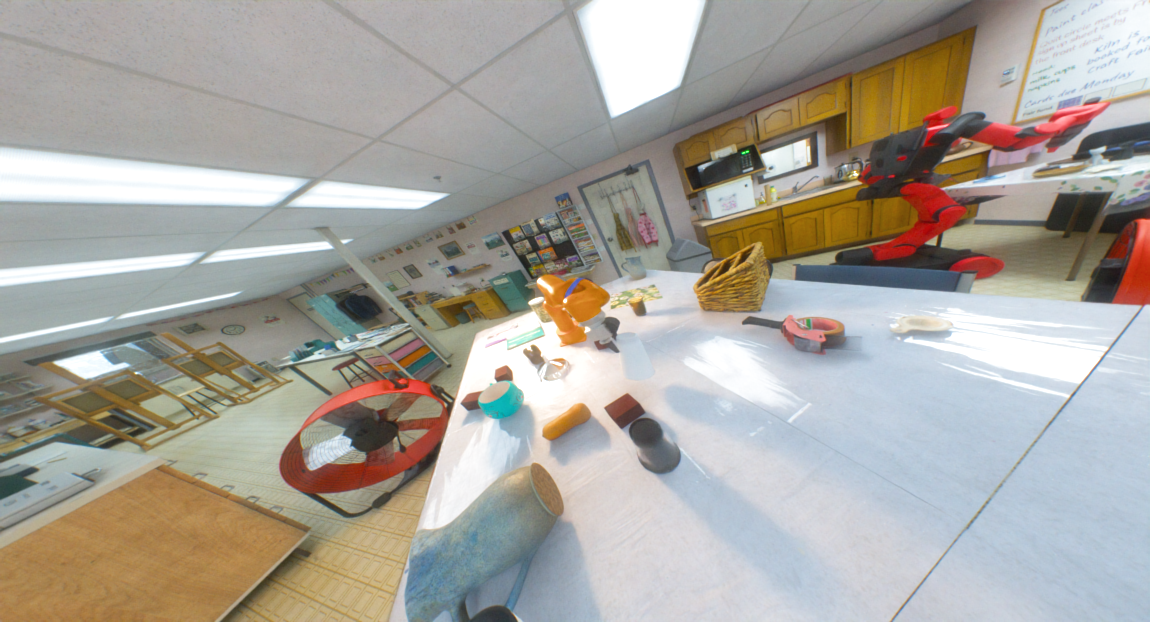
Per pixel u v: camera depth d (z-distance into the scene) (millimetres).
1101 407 335
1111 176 1063
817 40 1697
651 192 3172
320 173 1442
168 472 877
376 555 1000
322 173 1448
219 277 2993
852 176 2359
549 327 1328
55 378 3769
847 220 2451
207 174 1163
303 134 1095
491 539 327
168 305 3650
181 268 2291
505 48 972
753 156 2590
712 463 416
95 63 630
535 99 1369
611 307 1335
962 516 279
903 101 2118
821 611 249
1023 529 259
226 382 4796
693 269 2415
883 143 1618
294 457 1136
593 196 3345
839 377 502
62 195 1022
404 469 1302
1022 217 1978
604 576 321
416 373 2578
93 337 4106
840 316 687
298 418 2643
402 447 1300
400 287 5121
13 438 3394
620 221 3404
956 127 1229
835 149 2494
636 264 1683
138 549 791
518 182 2896
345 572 972
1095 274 755
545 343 1131
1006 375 411
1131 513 250
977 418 365
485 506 358
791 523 317
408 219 3022
